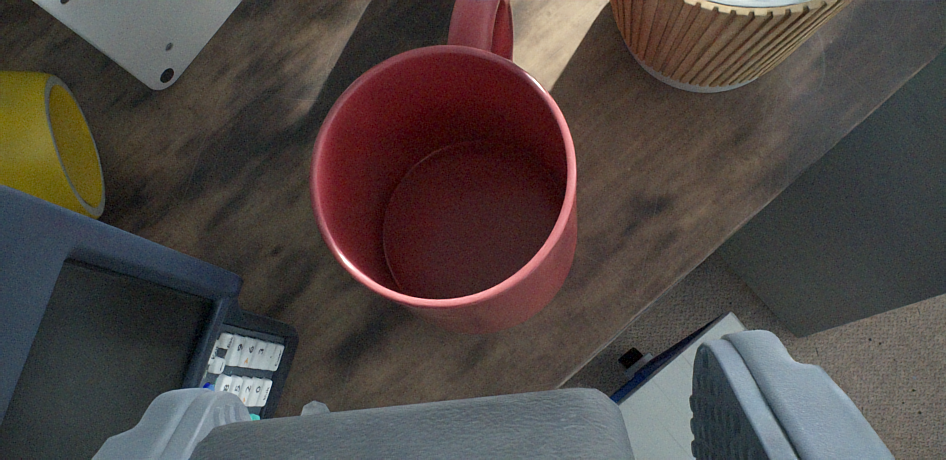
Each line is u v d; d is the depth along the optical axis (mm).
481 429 62
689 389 457
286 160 381
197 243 378
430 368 357
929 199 551
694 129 364
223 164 383
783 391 113
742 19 259
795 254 840
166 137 389
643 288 354
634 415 458
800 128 359
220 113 388
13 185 323
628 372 982
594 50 375
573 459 57
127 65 359
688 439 452
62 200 335
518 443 60
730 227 355
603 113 369
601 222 361
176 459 116
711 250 354
